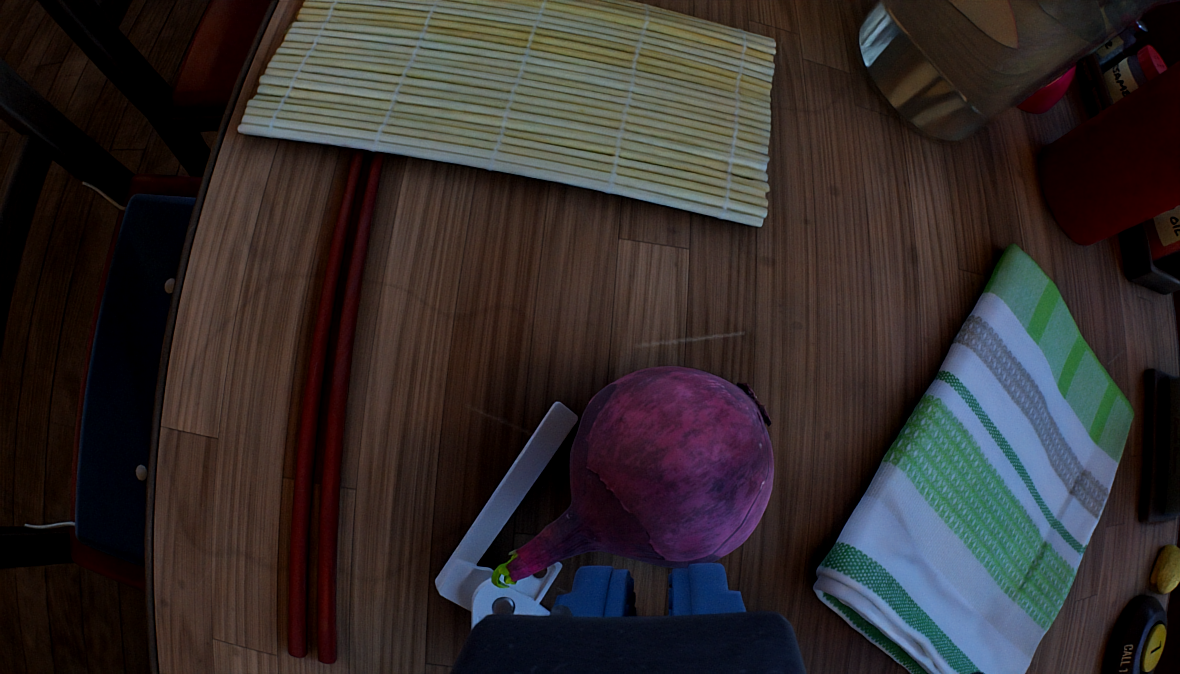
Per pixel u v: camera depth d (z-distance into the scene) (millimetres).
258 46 259
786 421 267
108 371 411
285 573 216
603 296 263
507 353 251
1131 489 306
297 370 234
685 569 119
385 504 231
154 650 194
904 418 278
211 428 222
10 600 667
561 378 253
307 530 218
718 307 272
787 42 313
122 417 407
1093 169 284
